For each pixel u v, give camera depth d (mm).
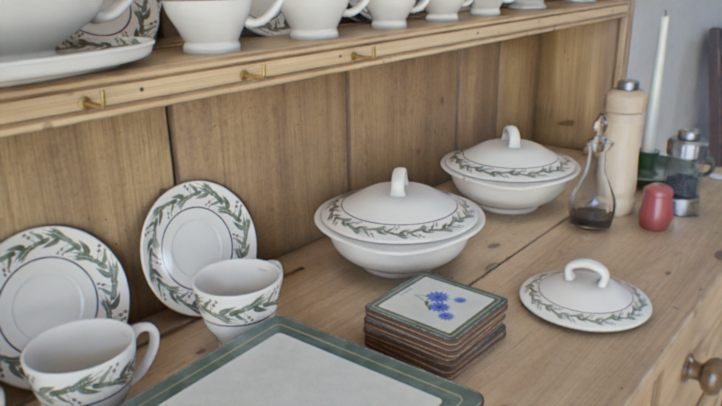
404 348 629
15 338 599
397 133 1023
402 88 1010
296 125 850
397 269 771
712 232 933
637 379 610
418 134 1068
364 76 935
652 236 923
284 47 583
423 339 612
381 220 770
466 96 1159
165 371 634
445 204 804
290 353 566
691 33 2316
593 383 606
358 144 955
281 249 876
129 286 706
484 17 858
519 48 1274
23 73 393
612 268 830
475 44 820
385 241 744
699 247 886
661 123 2258
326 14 629
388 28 730
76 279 644
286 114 833
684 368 890
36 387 510
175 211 727
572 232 941
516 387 602
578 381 609
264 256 854
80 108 447
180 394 515
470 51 1139
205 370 545
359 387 520
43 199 615
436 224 769
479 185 972
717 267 828
